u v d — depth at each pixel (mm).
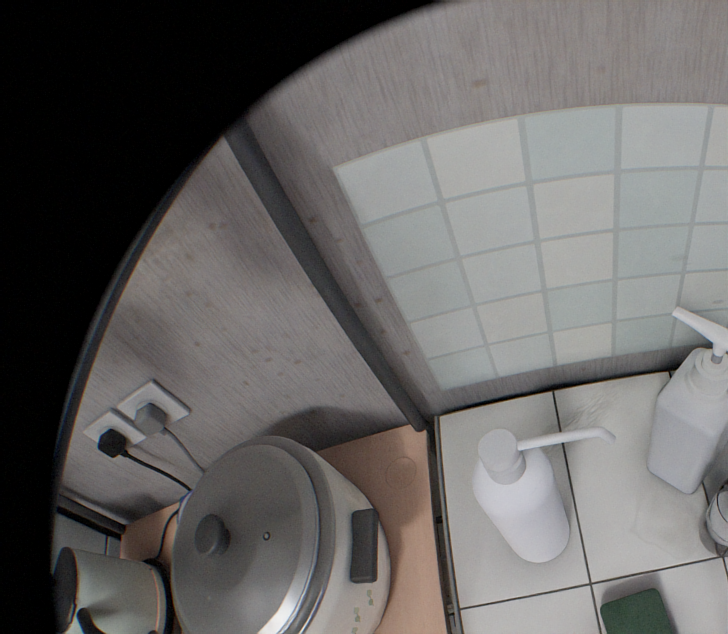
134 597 447
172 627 515
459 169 302
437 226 355
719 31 204
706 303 541
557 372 626
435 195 321
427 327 481
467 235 375
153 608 483
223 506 385
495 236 386
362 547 436
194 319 329
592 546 573
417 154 275
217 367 407
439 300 447
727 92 263
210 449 539
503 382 620
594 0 173
